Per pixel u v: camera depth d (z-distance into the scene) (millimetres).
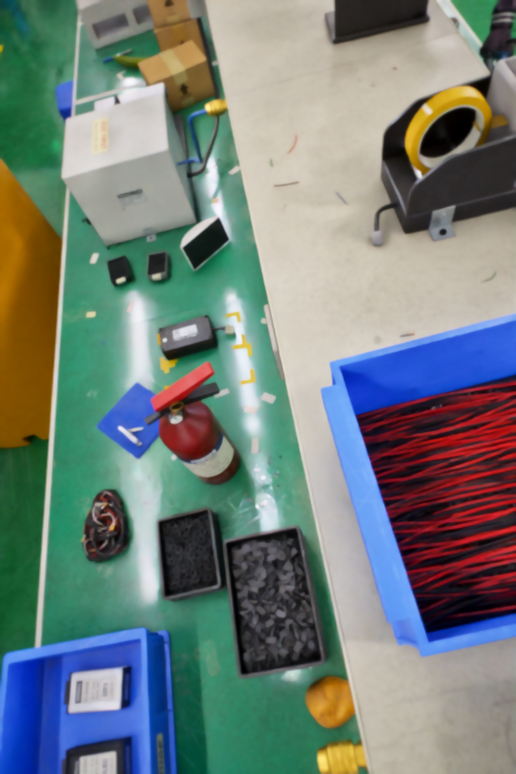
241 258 1301
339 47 789
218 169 1493
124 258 1351
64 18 4015
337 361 341
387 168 595
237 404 1092
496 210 566
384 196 614
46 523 1038
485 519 362
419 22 777
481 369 393
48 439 2090
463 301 521
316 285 566
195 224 1396
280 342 538
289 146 694
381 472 398
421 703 362
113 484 1054
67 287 1367
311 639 770
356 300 546
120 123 1262
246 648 785
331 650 833
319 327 538
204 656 863
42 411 1930
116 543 960
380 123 682
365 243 583
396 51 756
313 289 564
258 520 960
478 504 368
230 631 875
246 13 895
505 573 348
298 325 544
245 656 772
